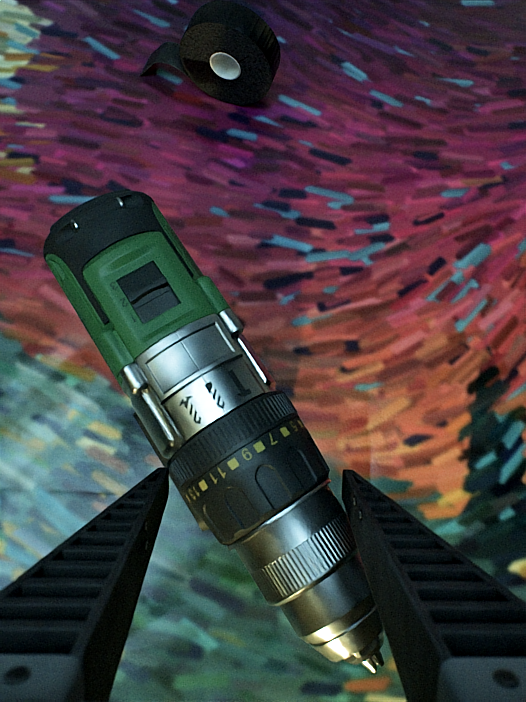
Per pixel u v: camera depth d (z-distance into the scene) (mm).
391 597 153
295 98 540
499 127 544
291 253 488
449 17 583
